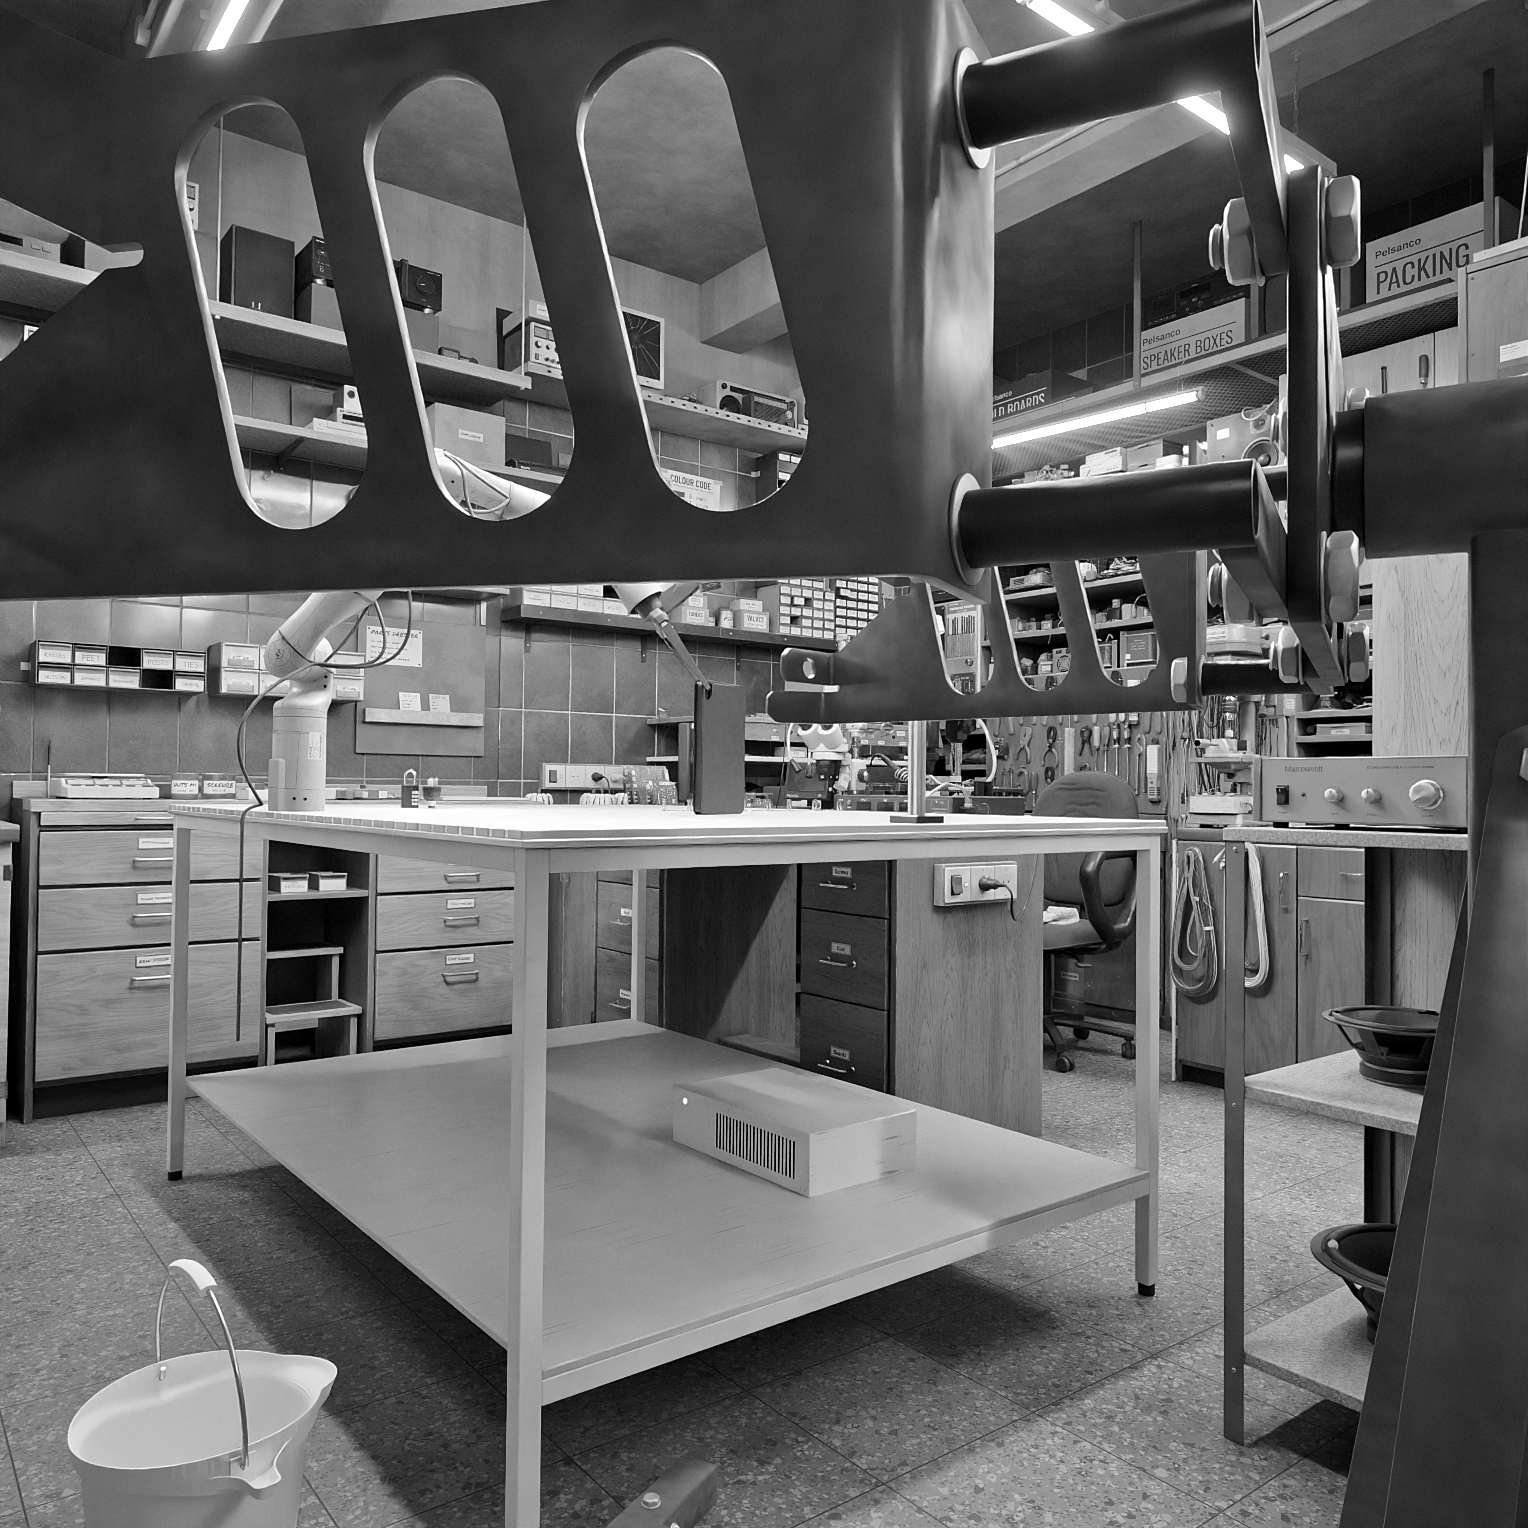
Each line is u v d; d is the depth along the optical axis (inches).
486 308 175.56
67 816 126.07
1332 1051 131.95
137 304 19.78
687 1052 120.88
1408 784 61.17
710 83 142.30
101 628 144.43
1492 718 25.46
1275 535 19.28
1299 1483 61.79
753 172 17.48
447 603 171.44
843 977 116.65
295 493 158.57
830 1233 71.93
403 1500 59.50
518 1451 53.90
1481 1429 21.57
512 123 18.35
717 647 200.44
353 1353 74.83
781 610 200.92
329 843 75.27
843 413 17.10
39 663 136.35
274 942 155.94
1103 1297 84.32
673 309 195.81
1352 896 130.56
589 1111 98.46
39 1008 124.28
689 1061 116.90
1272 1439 65.98
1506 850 24.91
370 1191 78.50
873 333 17.03
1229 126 17.69
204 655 145.89
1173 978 145.94
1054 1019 163.03
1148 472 16.82
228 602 153.32
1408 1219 31.05
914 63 17.05
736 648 202.72
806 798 153.53
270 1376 53.55
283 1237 93.87
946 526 17.56
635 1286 63.98
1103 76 17.09
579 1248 69.17
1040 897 123.98
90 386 19.94
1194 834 146.30
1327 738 161.25
